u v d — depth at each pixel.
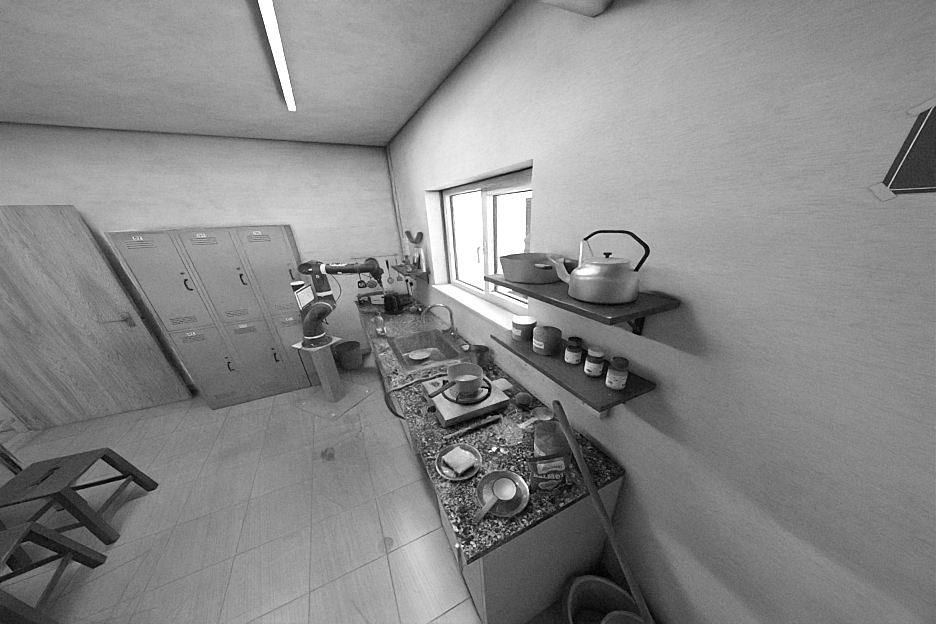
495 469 0.925
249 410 2.278
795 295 0.472
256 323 2.188
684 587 0.816
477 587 0.876
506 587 0.846
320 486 1.606
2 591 0.934
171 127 1.827
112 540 1.345
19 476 1.292
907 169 0.356
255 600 1.131
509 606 0.912
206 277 1.953
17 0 0.779
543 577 0.946
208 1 0.805
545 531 0.817
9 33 0.908
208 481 1.661
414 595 1.129
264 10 0.797
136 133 1.871
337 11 0.861
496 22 0.928
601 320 0.563
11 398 1.994
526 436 1.057
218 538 1.358
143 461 1.818
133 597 1.153
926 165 0.345
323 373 2.207
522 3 0.818
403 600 1.116
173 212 2.084
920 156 0.347
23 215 1.708
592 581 1.013
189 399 2.449
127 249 1.738
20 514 1.505
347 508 1.479
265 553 1.290
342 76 1.252
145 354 2.203
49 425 2.134
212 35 0.951
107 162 1.864
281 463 1.768
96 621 1.086
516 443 1.024
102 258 1.911
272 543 1.329
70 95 1.343
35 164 1.746
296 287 1.912
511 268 0.837
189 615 1.094
